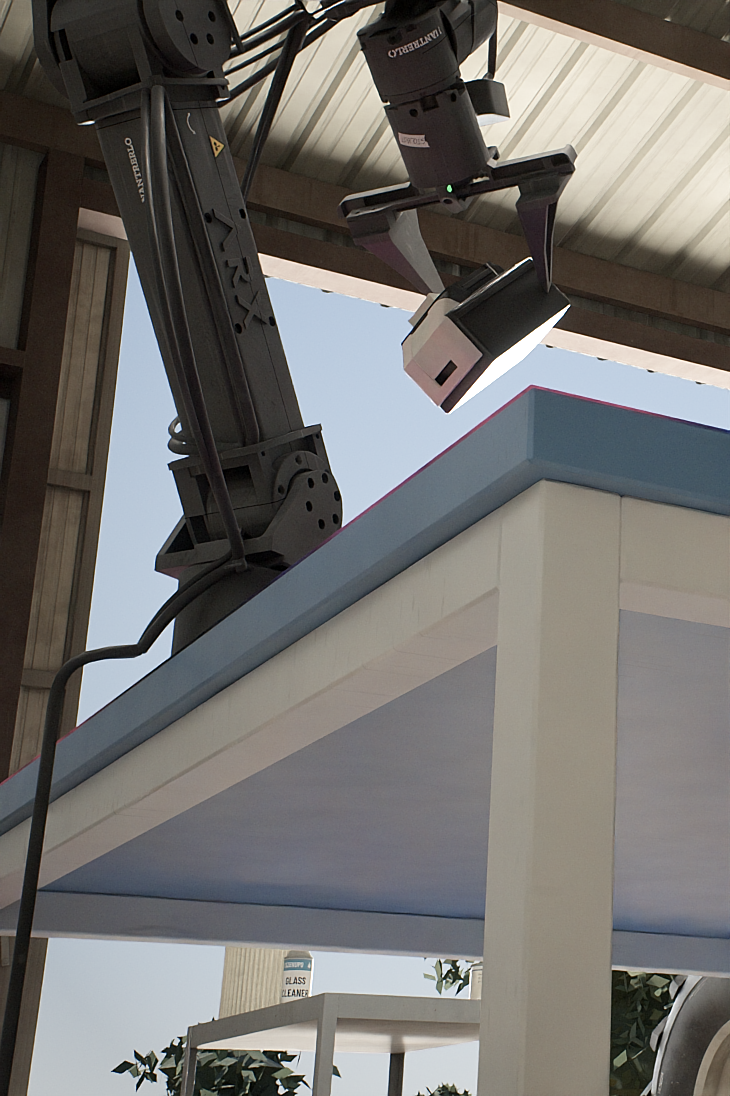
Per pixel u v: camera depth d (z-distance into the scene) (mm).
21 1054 7860
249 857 1398
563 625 645
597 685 645
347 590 783
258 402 1057
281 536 1037
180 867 1437
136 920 1560
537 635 639
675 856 1397
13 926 1513
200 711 958
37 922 1522
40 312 8457
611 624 655
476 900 1605
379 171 9461
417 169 1309
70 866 1228
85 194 8719
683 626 831
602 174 9636
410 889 1546
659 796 1188
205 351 1052
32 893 961
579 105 9178
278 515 1044
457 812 1238
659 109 9256
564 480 661
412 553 737
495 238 9920
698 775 1128
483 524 693
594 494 666
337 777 1134
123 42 1022
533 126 9277
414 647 744
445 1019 4185
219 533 1070
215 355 1050
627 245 10204
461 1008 4210
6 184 8759
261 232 9119
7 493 8164
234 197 1066
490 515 689
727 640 852
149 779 1015
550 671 637
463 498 687
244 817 1251
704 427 688
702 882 1512
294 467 1070
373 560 756
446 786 1159
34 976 7961
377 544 755
